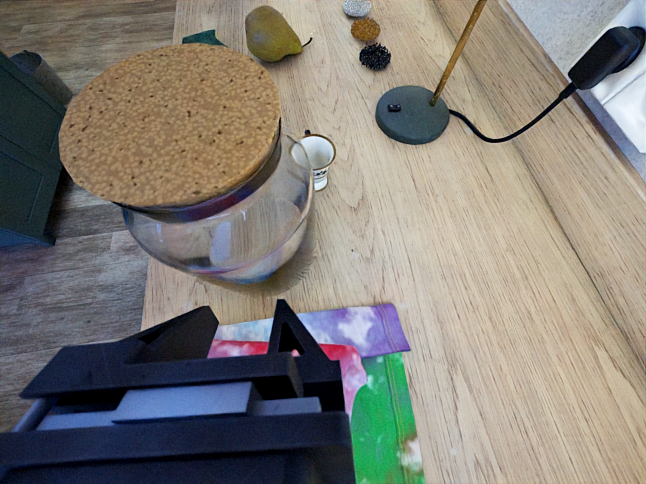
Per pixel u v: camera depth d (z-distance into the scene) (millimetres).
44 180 1278
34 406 74
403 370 266
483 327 286
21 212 1159
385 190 356
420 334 284
